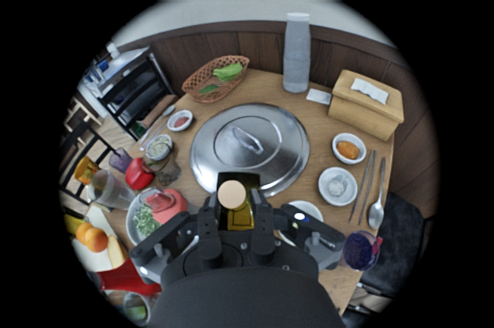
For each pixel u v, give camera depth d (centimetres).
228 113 51.9
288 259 7.8
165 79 107.5
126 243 36.2
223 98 58.6
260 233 9.1
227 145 45.3
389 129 36.5
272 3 39.5
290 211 12.3
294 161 40.0
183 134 52.2
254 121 48.5
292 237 12.1
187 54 81.5
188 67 91.4
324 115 47.8
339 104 41.5
